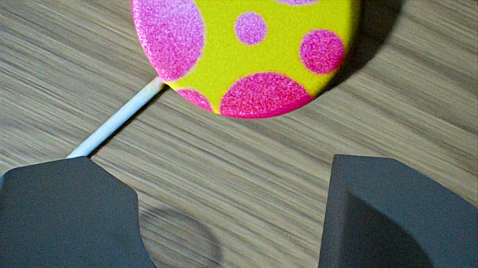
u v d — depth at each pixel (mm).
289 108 370
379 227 212
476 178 369
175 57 373
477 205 372
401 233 205
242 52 367
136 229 197
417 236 201
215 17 366
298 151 381
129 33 384
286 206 387
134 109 385
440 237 202
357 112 373
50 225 199
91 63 390
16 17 392
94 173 223
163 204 398
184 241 400
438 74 363
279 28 362
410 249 202
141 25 373
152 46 374
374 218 213
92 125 396
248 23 364
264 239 393
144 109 390
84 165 227
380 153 375
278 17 361
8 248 190
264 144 383
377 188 223
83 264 185
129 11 382
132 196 211
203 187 393
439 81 364
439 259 194
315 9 358
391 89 368
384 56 366
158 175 396
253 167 387
